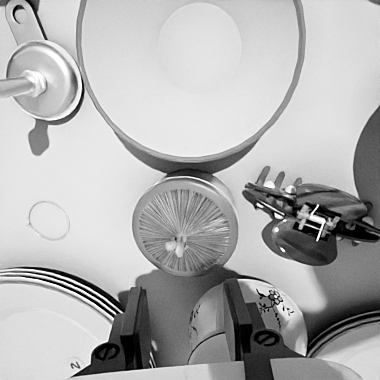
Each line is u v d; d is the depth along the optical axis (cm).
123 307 37.4
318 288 32.8
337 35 25.5
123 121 24.5
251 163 29.8
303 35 20.2
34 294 35.2
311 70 26.6
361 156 28.1
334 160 28.6
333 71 26.4
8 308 37.0
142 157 31.2
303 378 9.9
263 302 28.4
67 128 31.5
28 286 34.7
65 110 29.2
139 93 25.9
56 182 33.5
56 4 28.0
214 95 27.2
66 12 28.1
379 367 33.3
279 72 22.4
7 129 32.5
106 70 24.3
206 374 10.2
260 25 23.4
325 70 26.4
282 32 21.7
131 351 14.4
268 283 33.5
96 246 35.3
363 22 25.0
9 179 34.3
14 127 32.3
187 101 27.3
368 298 32.3
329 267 31.9
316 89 27.0
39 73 27.9
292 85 21.3
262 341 13.8
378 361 33.0
